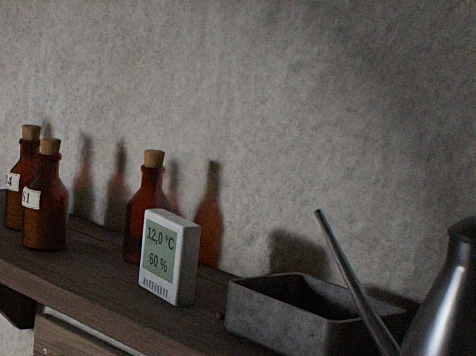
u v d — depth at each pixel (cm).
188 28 126.5
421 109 102.8
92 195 143.3
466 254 83.8
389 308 99.6
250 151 120.5
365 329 95.2
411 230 104.8
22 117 154.2
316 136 113.0
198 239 109.2
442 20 100.2
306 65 113.3
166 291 111.3
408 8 103.0
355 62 108.4
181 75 128.1
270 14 116.5
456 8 99.0
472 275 83.7
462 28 98.7
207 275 122.3
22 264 120.9
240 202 122.3
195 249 109.4
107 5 137.6
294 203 116.1
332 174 111.8
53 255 125.4
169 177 131.2
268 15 116.8
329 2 110.3
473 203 99.3
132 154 136.3
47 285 115.4
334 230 112.2
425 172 103.0
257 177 120.0
